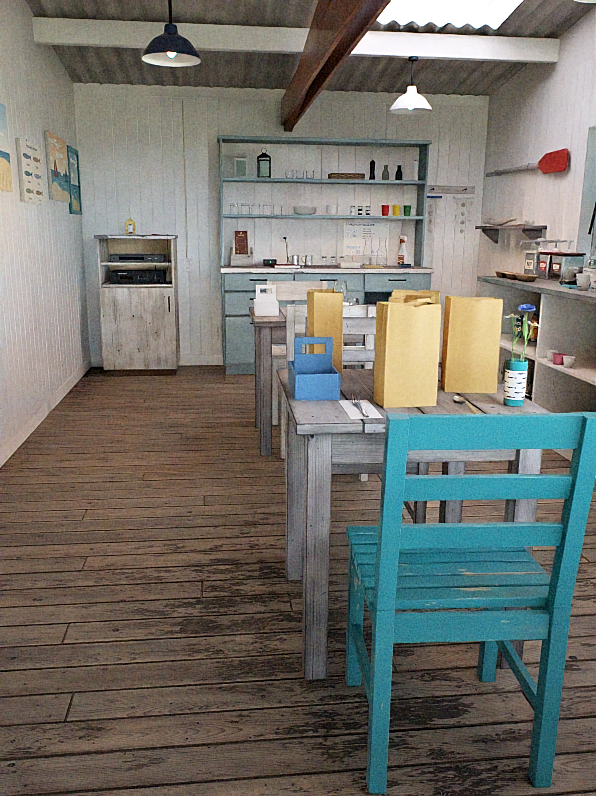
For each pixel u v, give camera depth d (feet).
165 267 20.339
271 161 19.962
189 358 21.079
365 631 7.203
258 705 6.068
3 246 12.458
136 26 15.027
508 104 18.966
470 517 10.090
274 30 15.351
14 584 8.085
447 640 4.880
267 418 12.574
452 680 6.429
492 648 6.315
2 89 12.574
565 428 4.400
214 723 5.837
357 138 19.282
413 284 19.599
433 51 15.826
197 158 19.770
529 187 17.798
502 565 5.415
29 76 14.443
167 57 11.849
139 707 6.029
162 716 5.915
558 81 16.201
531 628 4.896
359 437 5.963
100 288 18.733
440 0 14.361
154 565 8.568
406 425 4.276
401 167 20.409
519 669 5.553
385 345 6.112
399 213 20.720
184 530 9.570
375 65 17.840
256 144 19.807
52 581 8.161
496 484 4.518
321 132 19.980
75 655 6.755
